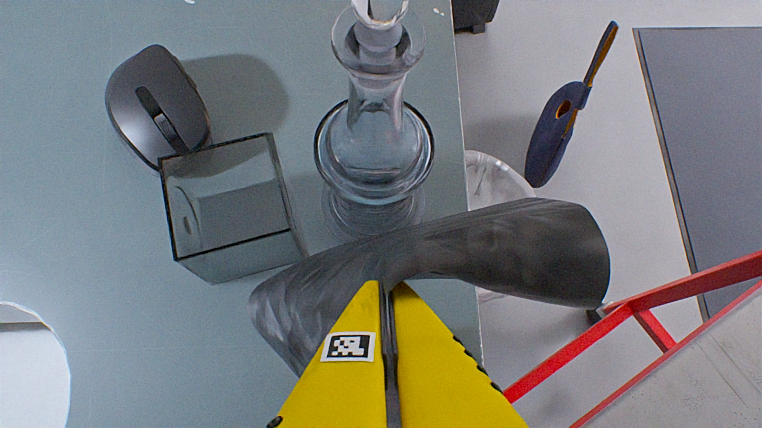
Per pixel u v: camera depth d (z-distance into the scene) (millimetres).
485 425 97
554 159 1147
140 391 355
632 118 1376
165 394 355
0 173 410
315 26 469
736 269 707
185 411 352
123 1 473
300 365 233
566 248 152
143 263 387
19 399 573
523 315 1183
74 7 469
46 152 417
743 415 471
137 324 371
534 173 1204
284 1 478
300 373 241
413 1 482
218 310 376
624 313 987
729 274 724
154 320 372
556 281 151
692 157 1333
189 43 458
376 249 181
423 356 119
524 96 1392
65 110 431
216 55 455
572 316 1185
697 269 1227
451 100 445
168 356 364
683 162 1327
